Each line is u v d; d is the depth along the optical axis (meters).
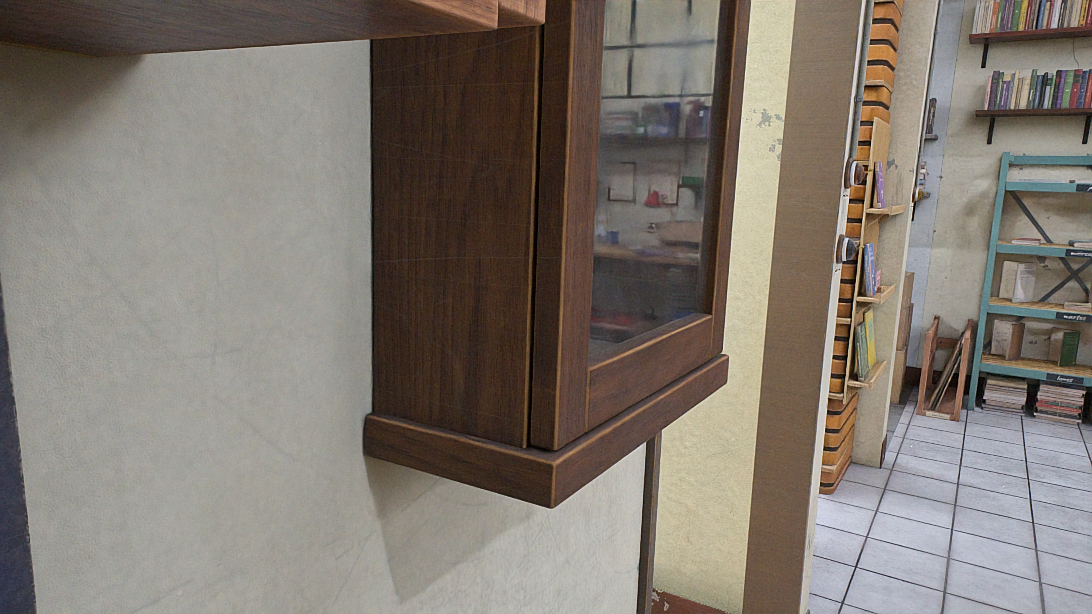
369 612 0.520
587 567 0.829
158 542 0.376
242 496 0.416
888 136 3.473
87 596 0.349
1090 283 4.752
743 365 2.089
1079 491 3.574
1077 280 4.780
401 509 0.537
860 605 2.522
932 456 3.945
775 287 1.945
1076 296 4.796
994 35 4.642
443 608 0.597
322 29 0.227
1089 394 4.824
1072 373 4.559
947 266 5.130
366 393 0.491
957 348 4.573
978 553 2.921
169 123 0.355
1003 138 4.882
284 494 0.442
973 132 4.959
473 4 0.206
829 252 1.867
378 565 0.522
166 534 0.379
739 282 2.064
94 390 0.340
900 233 3.557
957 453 4.006
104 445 0.347
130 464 0.358
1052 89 4.555
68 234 0.323
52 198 0.316
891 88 3.434
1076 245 4.497
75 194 0.323
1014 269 4.891
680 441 2.215
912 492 3.469
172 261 0.364
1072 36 4.599
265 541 0.434
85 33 0.256
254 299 0.407
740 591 2.180
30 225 0.310
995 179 4.931
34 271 0.313
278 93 0.405
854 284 3.244
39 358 0.319
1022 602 2.593
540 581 0.736
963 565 2.823
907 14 3.433
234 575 0.418
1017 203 4.884
